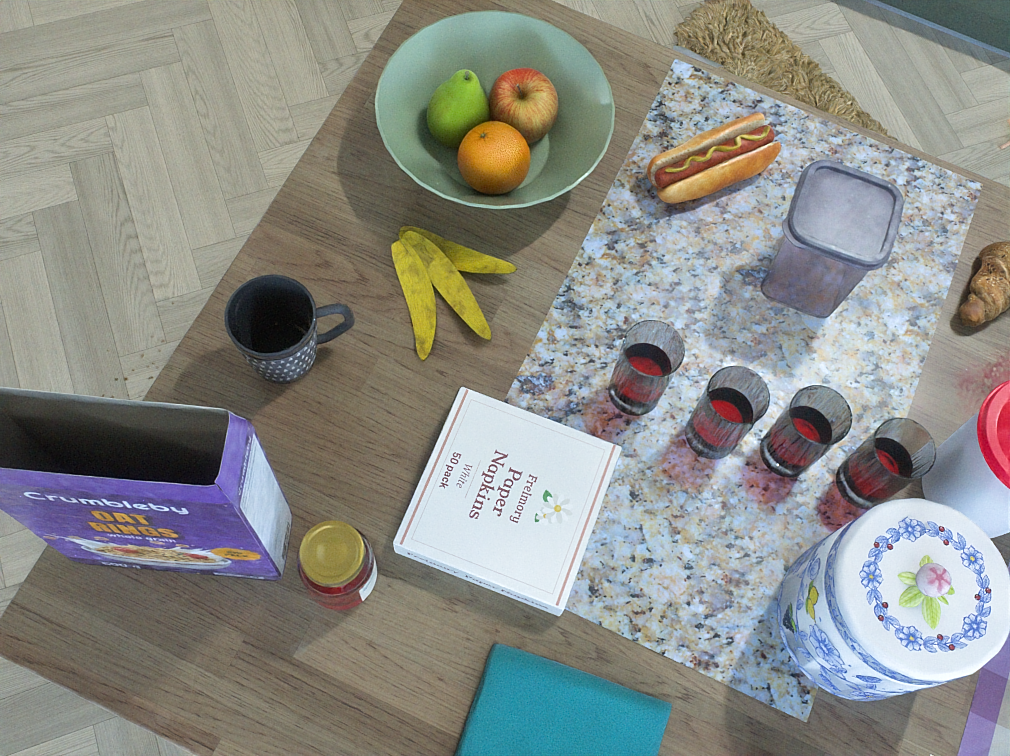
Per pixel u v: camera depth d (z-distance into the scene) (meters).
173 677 0.962
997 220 1.216
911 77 2.439
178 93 2.282
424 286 1.126
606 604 1.014
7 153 2.196
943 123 2.395
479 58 1.205
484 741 0.950
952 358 1.143
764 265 1.169
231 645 0.977
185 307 2.091
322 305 1.115
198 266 2.127
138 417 0.806
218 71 2.311
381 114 1.126
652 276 1.154
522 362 1.106
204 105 2.275
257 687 0.964
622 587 1.021
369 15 2.398
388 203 1.168
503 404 1.047
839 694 0.986
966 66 2.463
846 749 0.980
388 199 1.170
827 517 1.063
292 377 1.060
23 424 0.841
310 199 1.163
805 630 0.953
